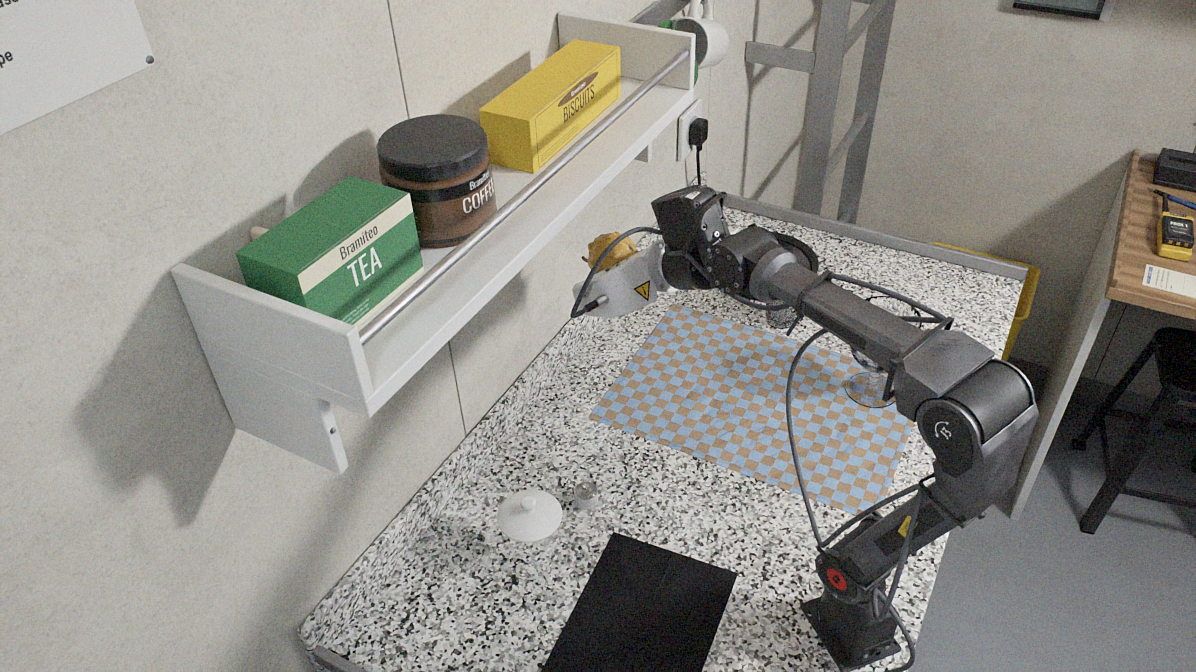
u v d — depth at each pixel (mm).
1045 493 2357
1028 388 750
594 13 1200
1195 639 2024
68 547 701
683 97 1073
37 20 563
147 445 742
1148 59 2021
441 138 818
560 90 952
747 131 1948
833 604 997
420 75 917
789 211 1695
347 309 732
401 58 884
